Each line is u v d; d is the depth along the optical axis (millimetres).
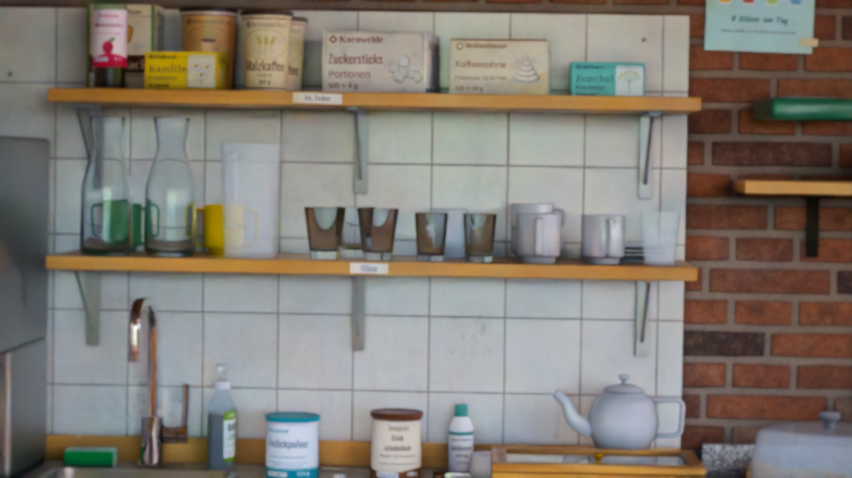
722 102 4029
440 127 4043
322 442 4063
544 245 3781
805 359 4041
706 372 4046
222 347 4076
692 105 3730
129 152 4070
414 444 3827
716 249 4037
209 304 4074
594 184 4035
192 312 4076
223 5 4062
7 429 3732
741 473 4026
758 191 3801
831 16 4012
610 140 4031
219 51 3935
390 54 3872
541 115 4035
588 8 4034
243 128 4059
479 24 4033
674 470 3457
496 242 4047
